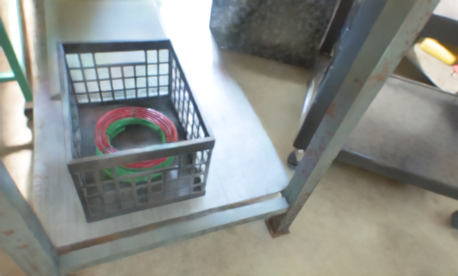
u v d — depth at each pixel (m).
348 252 1.077
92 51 0.879
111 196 0.841
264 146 1.056
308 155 0.797
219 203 0.891
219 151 1.010
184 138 1.004
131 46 0.907
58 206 0.809
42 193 0.823
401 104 1.327
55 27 1.216
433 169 1.117
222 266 0.974
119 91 1.089
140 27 1.353
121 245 0.778
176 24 1.428
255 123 1.118
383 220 1.184
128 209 0.810
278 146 1.328
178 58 0.883
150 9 1.450
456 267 1.115
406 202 1.256
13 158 1.086
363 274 1.038
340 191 1.234
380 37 0.544
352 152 1.094
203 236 1.023
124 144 0.954
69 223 0.786
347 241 1.103
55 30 1.206
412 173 1.080
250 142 1.057
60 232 0.770
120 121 0.972
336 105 0.671
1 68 1.336
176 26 1.418
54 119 0.978
